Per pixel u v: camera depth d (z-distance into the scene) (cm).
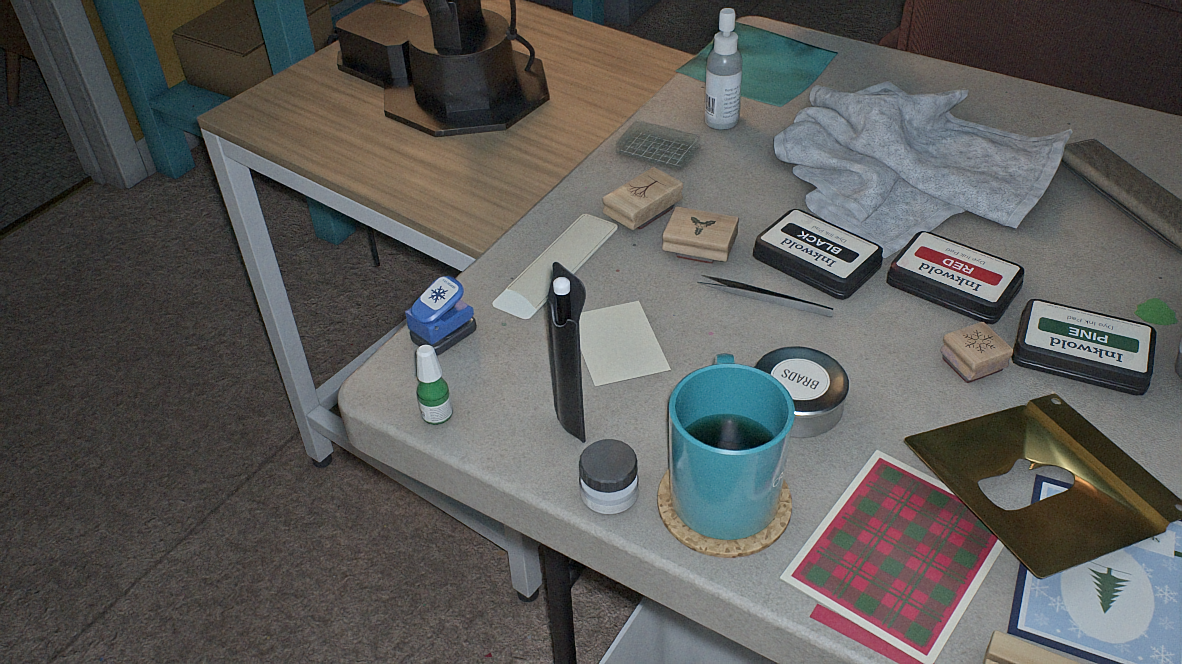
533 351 89.5
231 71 221.2
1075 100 115.1
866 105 105.0
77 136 232.3
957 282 91.1
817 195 102.1
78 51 216.5
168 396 190.9
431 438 82.8
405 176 123.1
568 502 77.9
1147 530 74.0
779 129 113.0
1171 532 74.4
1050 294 92.7
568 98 134.5
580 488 77.3
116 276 216.1
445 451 81.8
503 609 156.8
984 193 99.9
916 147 105.1
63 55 217.3
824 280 93.0
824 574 72.5
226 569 163.6
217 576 162.7
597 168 108.8
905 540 74.4
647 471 79.7
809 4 292.5
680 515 75.1
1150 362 83.6
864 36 278.5
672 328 91.1
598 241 99.6
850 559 73.4
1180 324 89.5
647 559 74.4
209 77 226.2
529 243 100.2
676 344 89.6
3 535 169.8
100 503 173.8
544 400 85.4
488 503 81.7
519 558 149.8
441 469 82.5
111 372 195.9
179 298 210.5
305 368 163.8
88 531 169.8
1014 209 98.7
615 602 157.1
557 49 143.7
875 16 286.2
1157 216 96.6
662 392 85.6
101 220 230.1
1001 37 138.3
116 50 221.4
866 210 99.6
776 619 70.5
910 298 92.9
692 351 88.9
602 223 101.5
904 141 103.3
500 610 156.7
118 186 238.5
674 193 102.1
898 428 82.1
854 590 71.6
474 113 130.9
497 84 131.1
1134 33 126.7
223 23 225.6
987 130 110.8
